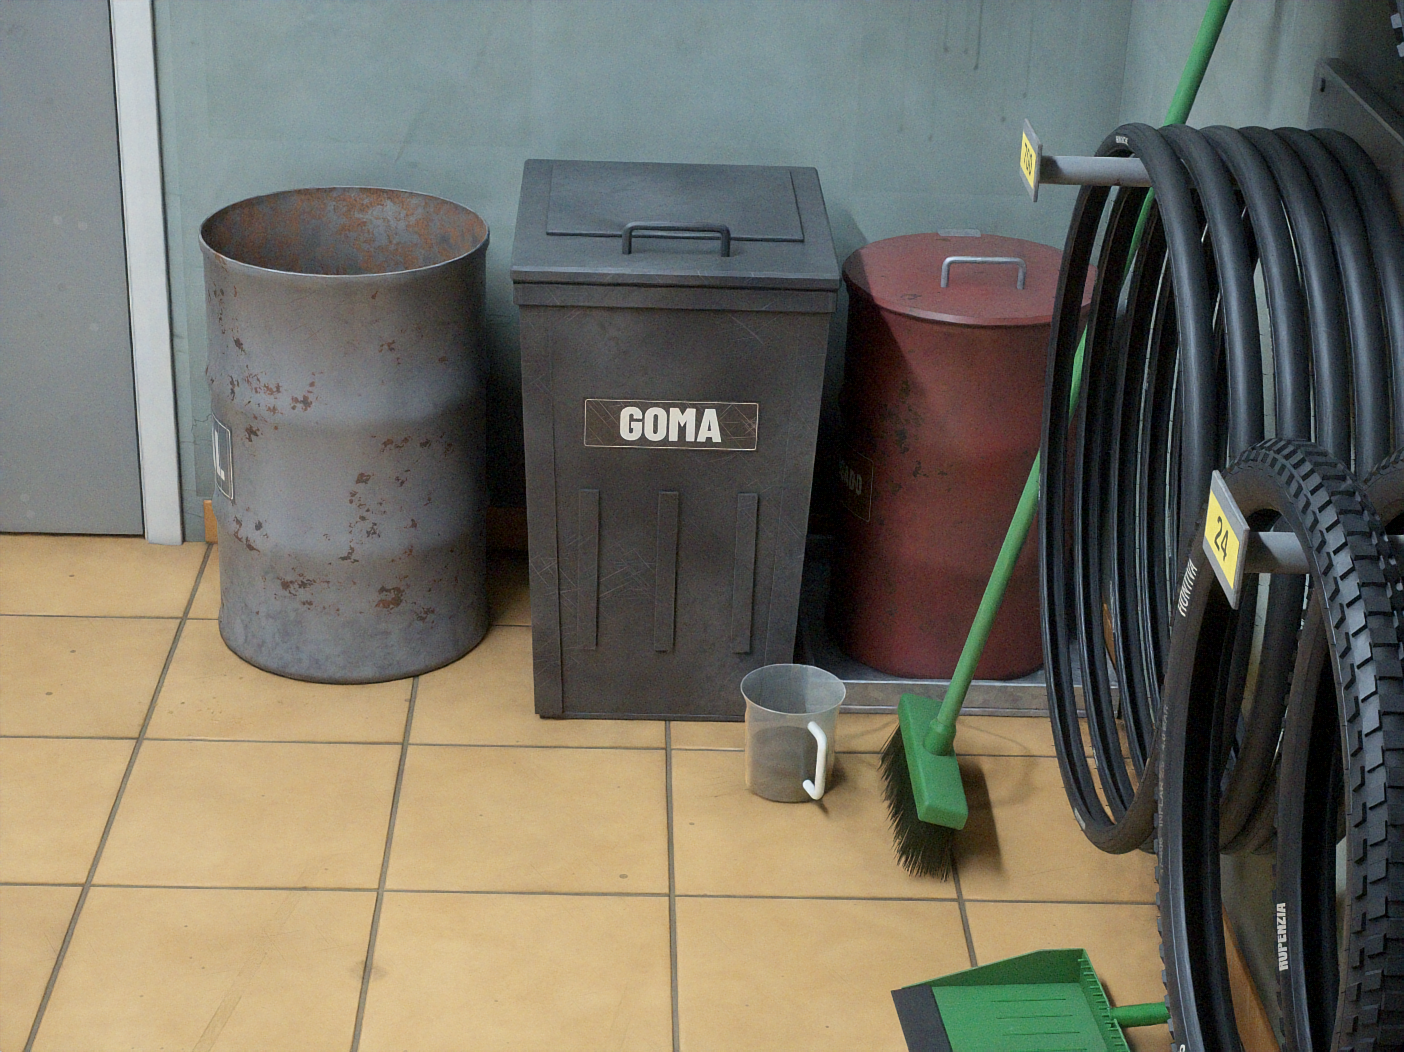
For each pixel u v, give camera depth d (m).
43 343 3.542
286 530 3.212
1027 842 2.996
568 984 2.695
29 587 3.522
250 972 2.694
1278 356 1.970
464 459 3.264
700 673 3.203
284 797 3.028
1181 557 1.959
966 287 3.177
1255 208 2.050
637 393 3.012
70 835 2.932
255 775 3.073
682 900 2.854
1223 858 2.770
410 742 3.163
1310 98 2.403
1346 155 2.127
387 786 3.060
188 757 3.107
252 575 3.273
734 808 3.043
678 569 3.129
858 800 3.071
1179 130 2.184
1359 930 1.290
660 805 3.043
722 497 3.082
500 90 3.399
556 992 2.681
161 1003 2.637
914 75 3.405
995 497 3.217
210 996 2.652
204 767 3.086
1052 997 2.698
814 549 3.664
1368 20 2.304
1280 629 1.970
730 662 3.196
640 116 3.420
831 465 3.653
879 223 3.495
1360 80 2.308
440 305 3.132
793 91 3.410
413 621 3.289
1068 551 3.374
